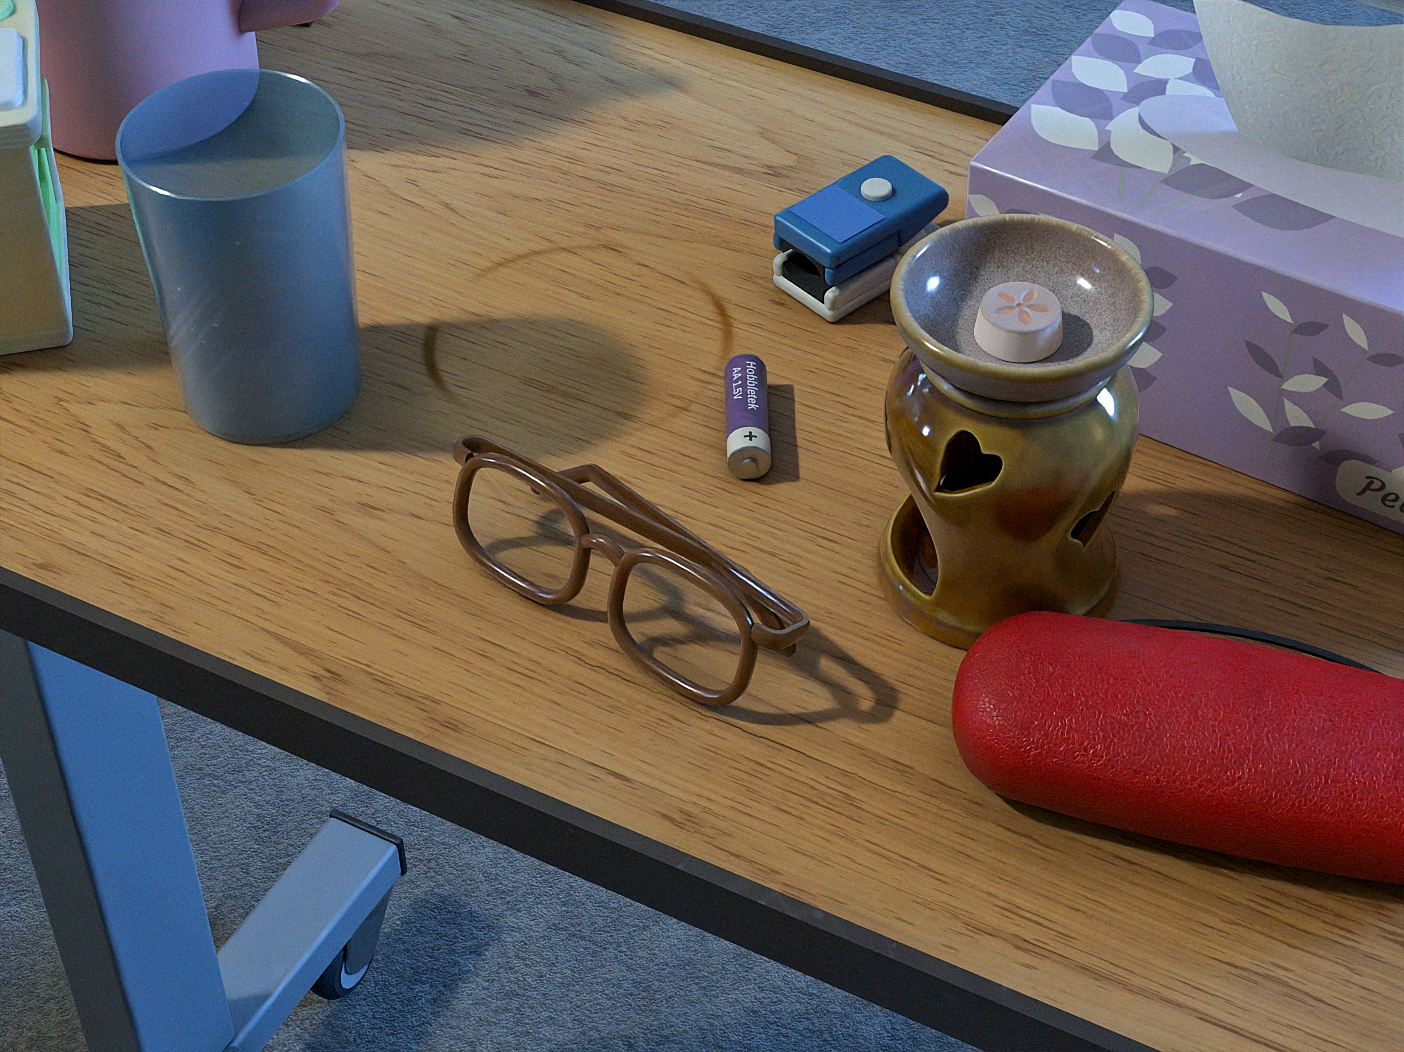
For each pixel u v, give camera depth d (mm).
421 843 1705
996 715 733
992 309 750
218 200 970
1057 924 721
